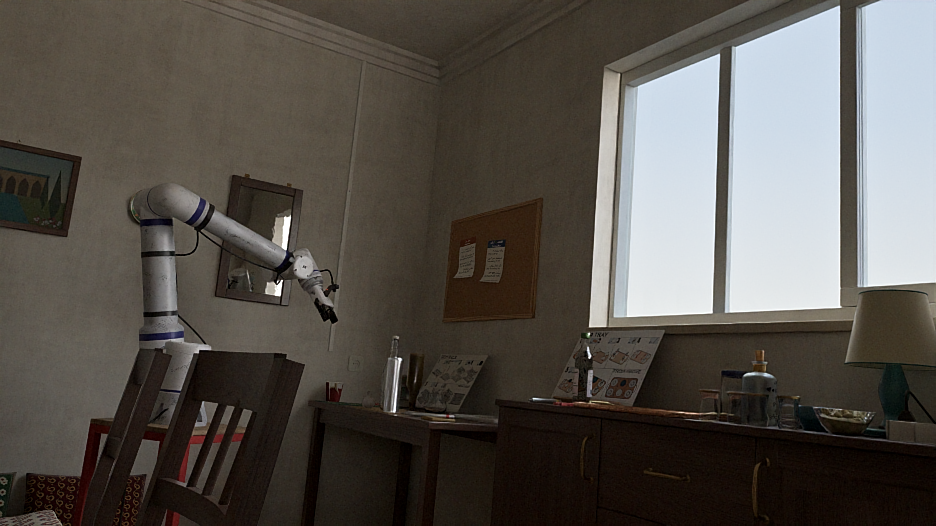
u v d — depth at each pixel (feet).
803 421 5.878
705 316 8.372
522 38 11.887
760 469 5.616
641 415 6.662
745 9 8.365
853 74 7.337
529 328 10.554
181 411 4.342
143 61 11.234
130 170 10.981
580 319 9.663
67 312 10.350
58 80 10.578
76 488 9.913
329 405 11.189
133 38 11.189
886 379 5.789
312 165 12.556
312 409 12.133
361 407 10.580
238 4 11.980
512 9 11.718
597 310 9.605
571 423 7.487
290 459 11.853
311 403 11.811
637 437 6.710
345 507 12.273
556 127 10.804
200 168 11.538
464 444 11.461
